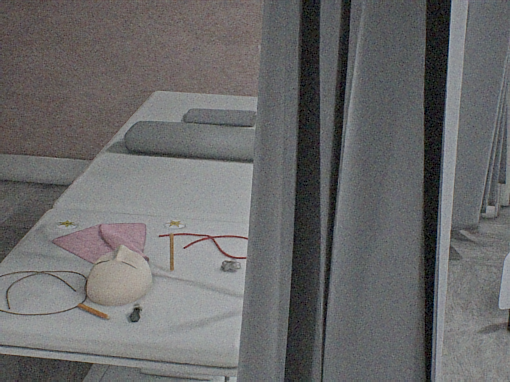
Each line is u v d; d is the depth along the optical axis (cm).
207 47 500.1
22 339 277.3
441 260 205.3
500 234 488.2
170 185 357.4
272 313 205.5
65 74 515.0
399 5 184.0
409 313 201.6
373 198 194.4
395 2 183.7
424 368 204.8
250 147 373.9
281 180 191.2
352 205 192.1
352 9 176.0
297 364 212.0
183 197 348.7
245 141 374.6
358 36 174.7
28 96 521.5
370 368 204.9
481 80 436.9
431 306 216.6
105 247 314.8
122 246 292.4
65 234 322.9
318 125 193.8
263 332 212.3
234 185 358.1
